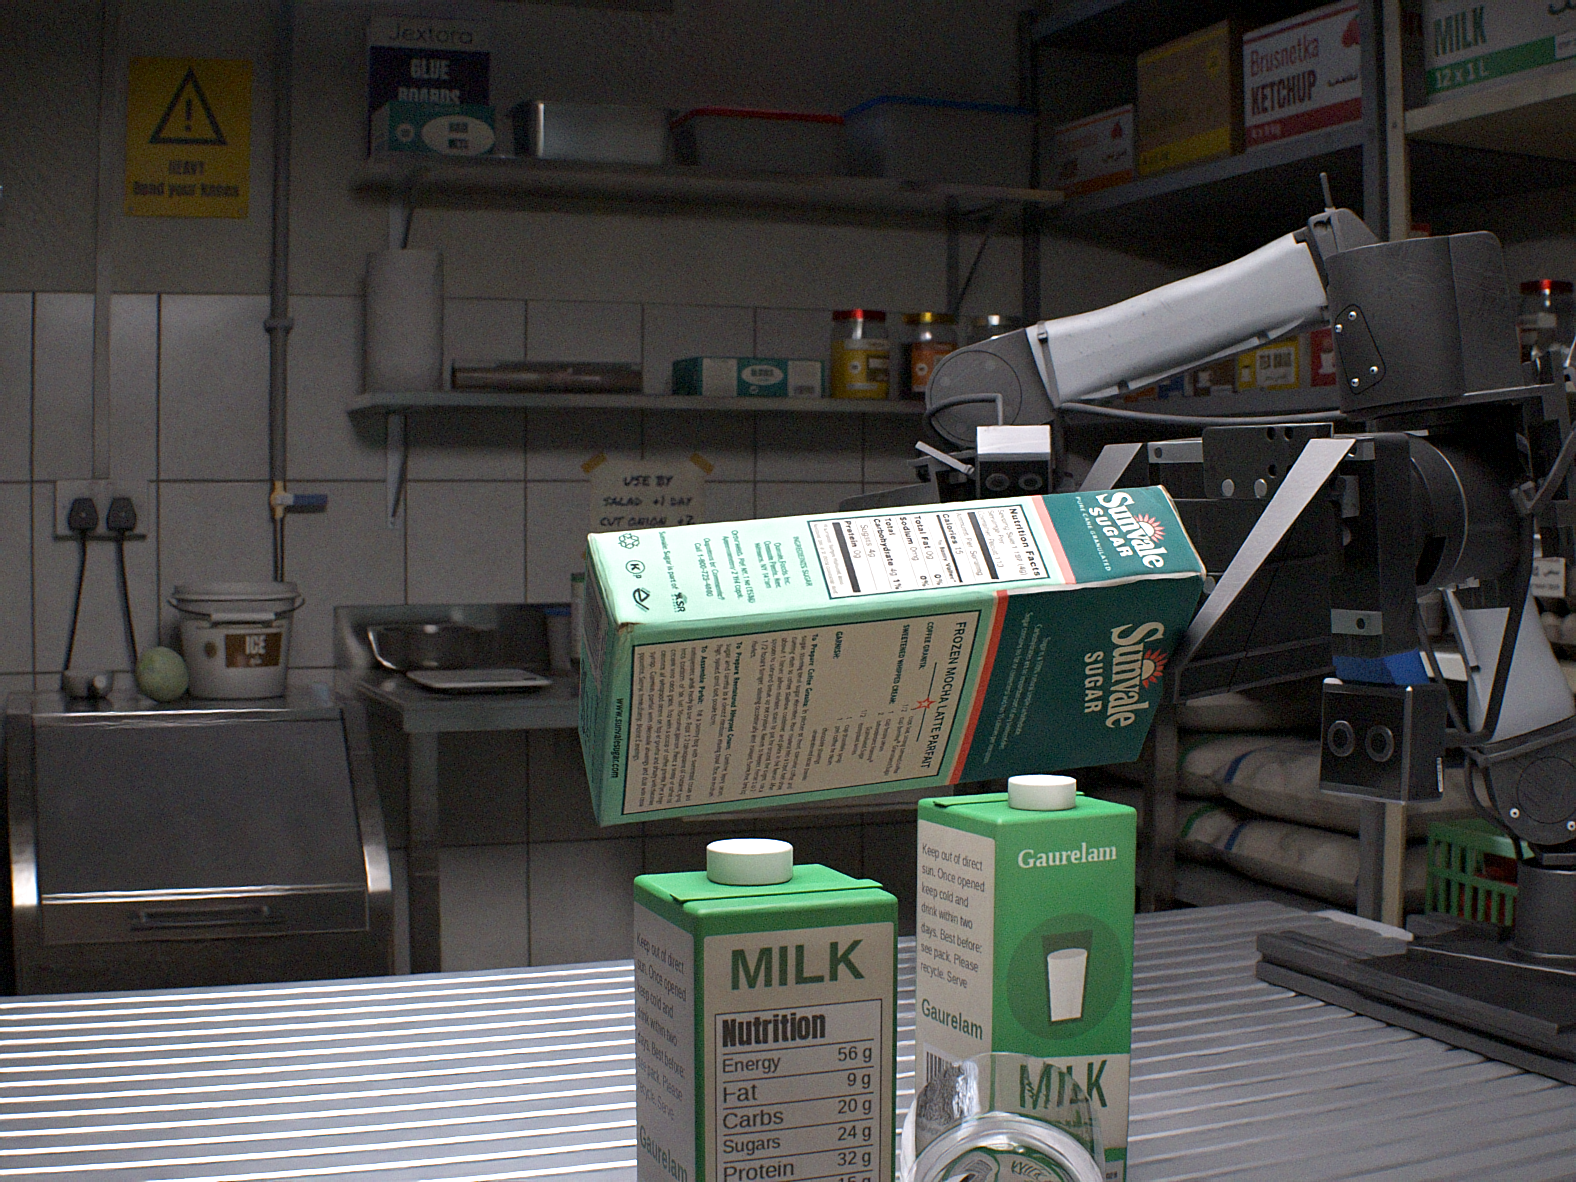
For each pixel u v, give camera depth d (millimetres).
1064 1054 879
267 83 3184
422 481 3305
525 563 3372
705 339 3468
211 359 3173
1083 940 881
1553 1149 935
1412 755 698
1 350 3053
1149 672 619
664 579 565
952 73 3614
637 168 3134
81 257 3091
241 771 2699
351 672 3163
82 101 3079
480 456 3338
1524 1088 1043
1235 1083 1079
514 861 3384
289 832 2659
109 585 3129
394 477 3284
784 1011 676
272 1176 916
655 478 3445
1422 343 702
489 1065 1116
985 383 1196
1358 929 1472
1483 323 700
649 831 3467
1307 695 3306
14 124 3042
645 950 712
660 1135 699
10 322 3056
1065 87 3697
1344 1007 1232
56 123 3066
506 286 3341
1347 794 720
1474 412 719
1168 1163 941
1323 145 2798
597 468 3408
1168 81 3249
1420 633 1201
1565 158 2754
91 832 2571
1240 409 3018
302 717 2806
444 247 3301
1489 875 2605
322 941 2628
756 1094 673
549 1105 1041
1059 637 596
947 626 579
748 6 3471
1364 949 1414
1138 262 3764
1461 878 2595
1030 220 3622
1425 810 2802
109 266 3093
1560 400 693
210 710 2760
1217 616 605
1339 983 1245
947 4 3606
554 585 3391
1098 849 882
